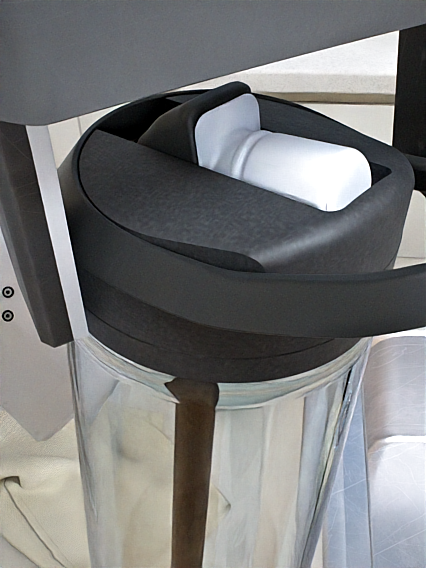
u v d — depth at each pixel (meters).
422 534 0.773
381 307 0.120
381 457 0.845
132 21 0.091
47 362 0.340
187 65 0.098
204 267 0.134
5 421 0.681
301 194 0.141
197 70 0.099
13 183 0.113
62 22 0.087
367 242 0.139
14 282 0.341
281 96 0.766
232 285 0.131
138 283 0.139
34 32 0.086
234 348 0.144
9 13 0.084
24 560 0.603
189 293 0.135
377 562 0.752
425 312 0.118
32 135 0.109
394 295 0.119
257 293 0.129
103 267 0.143
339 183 0.139
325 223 0.134
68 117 0.096
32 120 0.095
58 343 0.149
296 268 0.134
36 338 0.340
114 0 0.088
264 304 0.129
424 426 0.852
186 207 0.143
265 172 0.146
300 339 0.146
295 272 0.134
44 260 0.129
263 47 0.101
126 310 0.145
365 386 0.785
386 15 0.106
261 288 0.129
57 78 0.092
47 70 0.090
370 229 0.137
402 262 0.856
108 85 0.095
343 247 0.135
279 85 0.736
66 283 0.136
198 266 0.135
